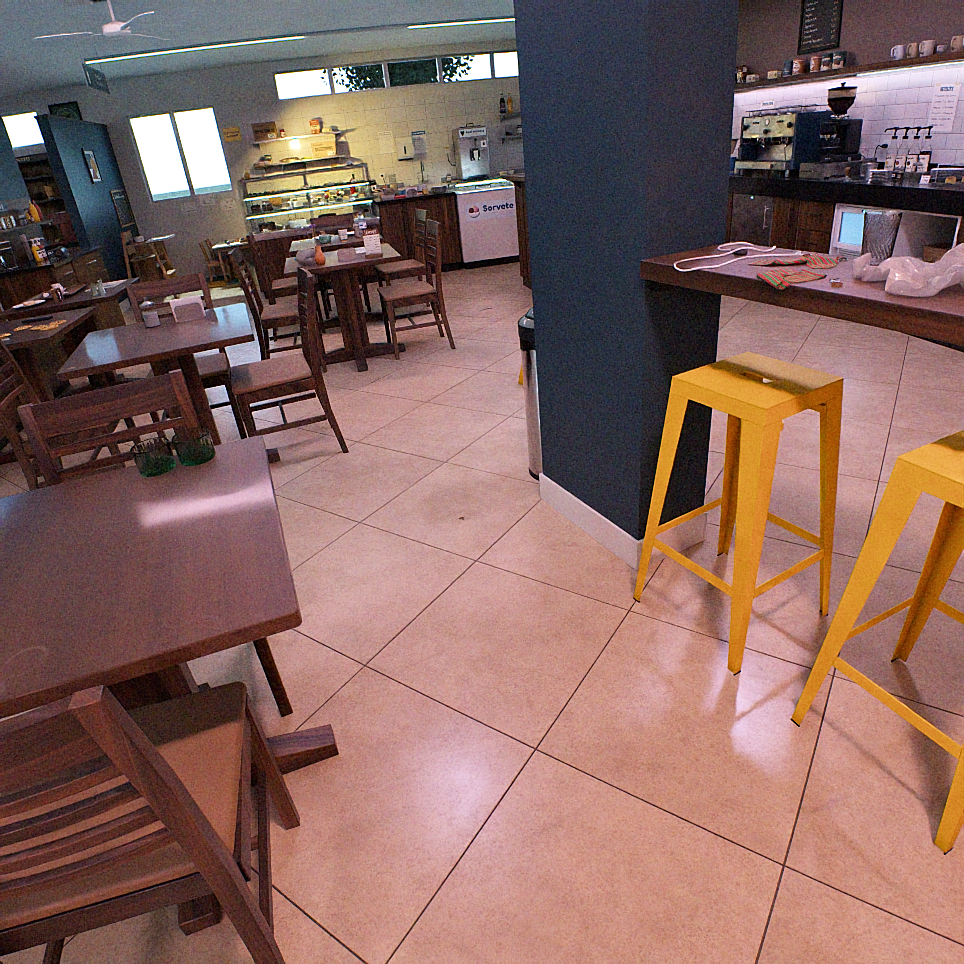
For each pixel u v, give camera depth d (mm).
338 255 4115
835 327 4298
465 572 2243
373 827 1416
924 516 2250
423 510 2653
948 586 1911
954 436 1200
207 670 1923
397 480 2917
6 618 1006
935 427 2852
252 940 951
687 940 1144
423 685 1789
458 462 3017
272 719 1727
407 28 7235
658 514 1817
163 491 1367
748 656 1757
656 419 1919
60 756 646
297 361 3189
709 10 1456
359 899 1274
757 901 1189
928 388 3247
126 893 898
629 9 1430
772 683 1663
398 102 8888
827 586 1805
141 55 6497
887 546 1213
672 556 1808
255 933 947
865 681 1323
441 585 2190
